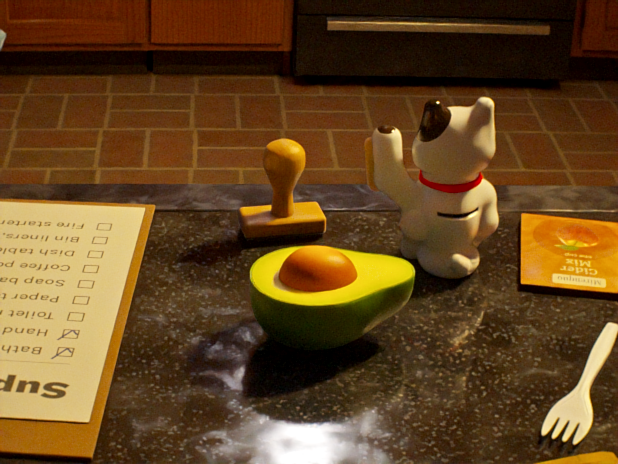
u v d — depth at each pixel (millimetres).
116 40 3613
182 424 818
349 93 3690
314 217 1023
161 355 883
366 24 3566
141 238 1013
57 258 980
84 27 3589
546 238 1024
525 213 1078
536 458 799
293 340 867
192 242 1018
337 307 856
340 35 3612
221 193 1090
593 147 3441
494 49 3657
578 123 3573
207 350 891
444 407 843
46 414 813
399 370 878
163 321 920
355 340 907
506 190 1112
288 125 3488
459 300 957
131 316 924
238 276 976
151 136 3403
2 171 3204
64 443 791
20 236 1007
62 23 3580
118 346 885
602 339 910
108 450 792
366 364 883
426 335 916
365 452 800
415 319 933
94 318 911
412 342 907
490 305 952
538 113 3621
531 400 852
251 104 3601
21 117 3484
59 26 3583
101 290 943
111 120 3482
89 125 3451
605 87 3809
